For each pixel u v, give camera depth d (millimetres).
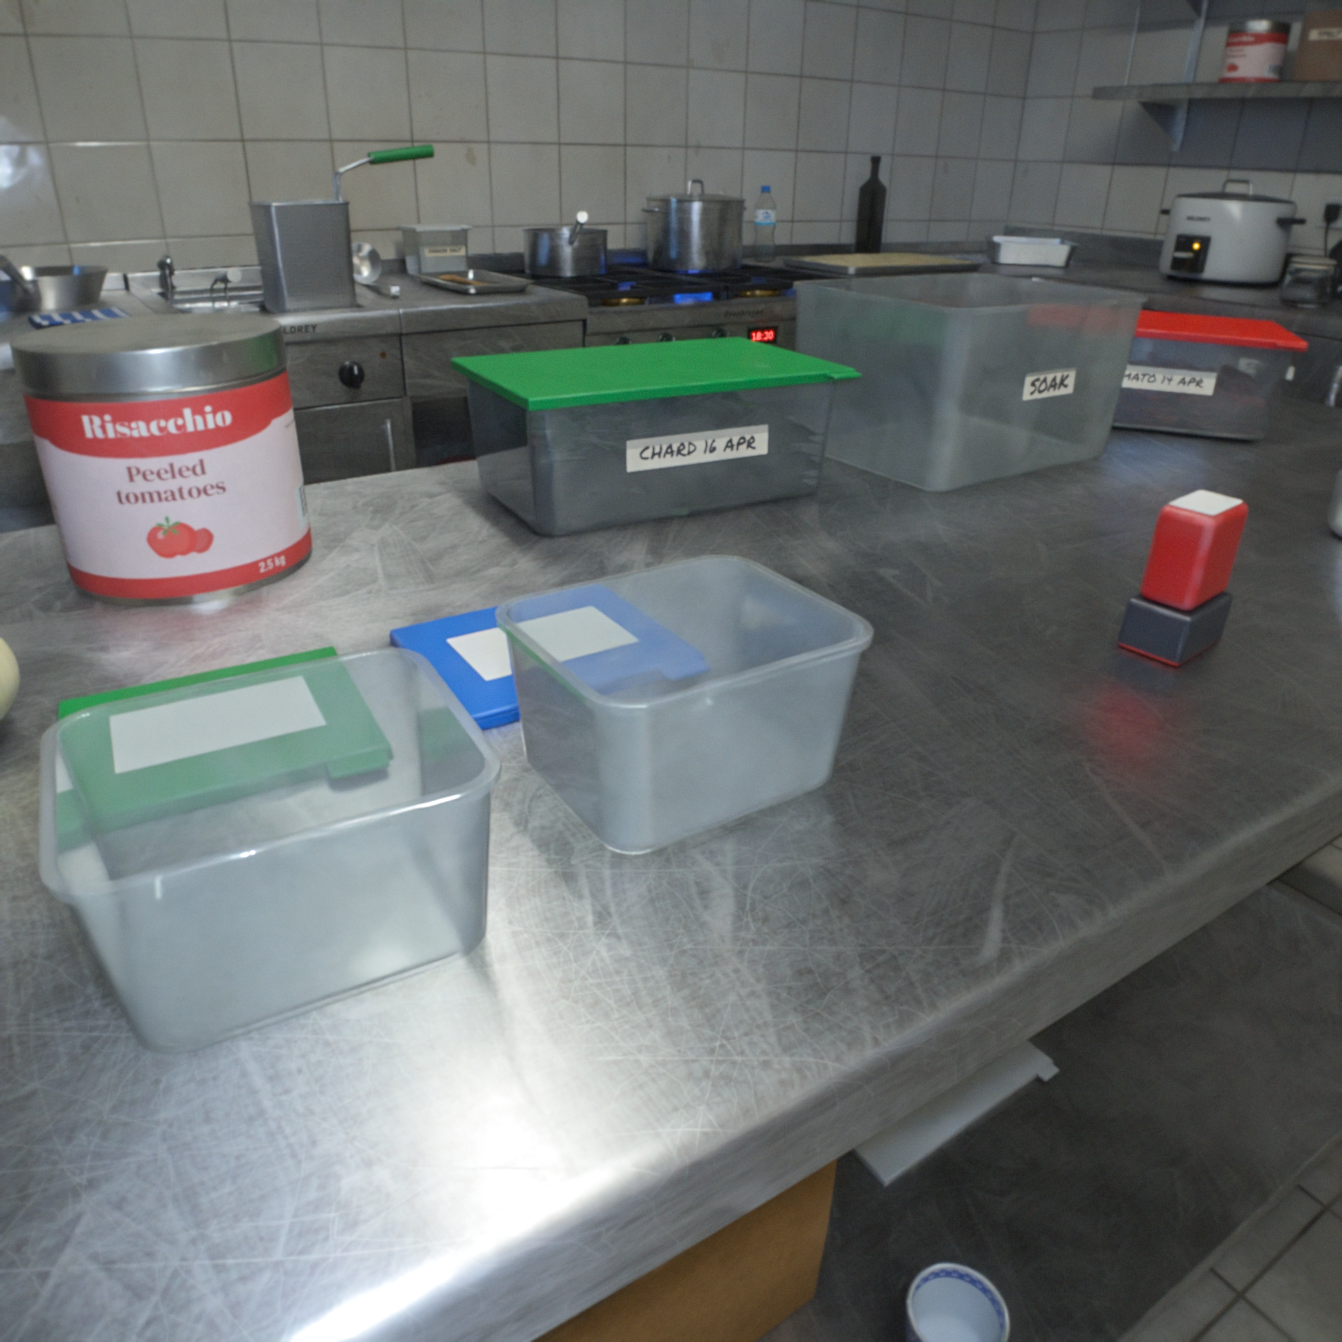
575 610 573
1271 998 1202
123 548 575
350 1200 254
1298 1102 1062
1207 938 1300
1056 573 663
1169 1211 948
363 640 555
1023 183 3400
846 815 412
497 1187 259
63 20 1896
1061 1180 981
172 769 419
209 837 391
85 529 575
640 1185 265
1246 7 2647
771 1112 286
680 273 2484
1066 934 352
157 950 334
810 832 401
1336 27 2280
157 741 438
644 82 2593
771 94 2804
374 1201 254
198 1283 232
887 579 648
